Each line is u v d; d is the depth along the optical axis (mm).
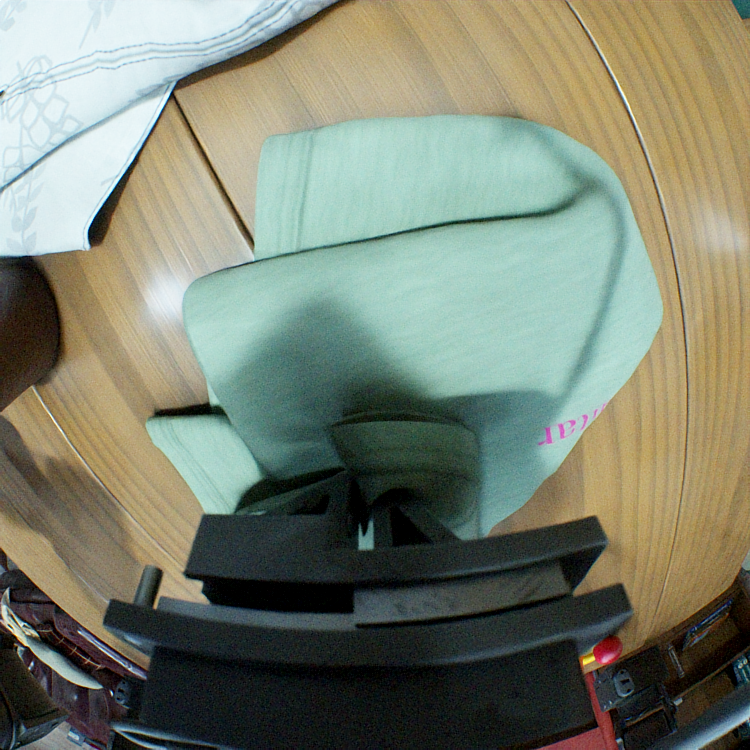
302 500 99
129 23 60
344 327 110
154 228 129
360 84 109
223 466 154
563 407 128
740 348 148
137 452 174
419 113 113
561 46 96
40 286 129
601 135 112
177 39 70
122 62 74
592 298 102
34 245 112
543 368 120
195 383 157
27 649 1369
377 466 108
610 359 116
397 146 106
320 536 70
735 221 119
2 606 1106
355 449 111
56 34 59
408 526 105
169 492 185
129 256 133
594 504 190
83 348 149
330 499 99
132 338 148
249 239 134
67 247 118
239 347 117
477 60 103
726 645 912
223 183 123
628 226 94
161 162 117
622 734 238
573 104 107
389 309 106
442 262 98
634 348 113
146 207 125
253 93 109
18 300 112
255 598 67
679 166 112
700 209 119
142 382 157
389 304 105
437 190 115
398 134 105
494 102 110
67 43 63
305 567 64
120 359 152
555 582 57
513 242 92
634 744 205
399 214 120
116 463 178
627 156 114
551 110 110
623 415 165
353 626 60
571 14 87
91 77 76
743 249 124
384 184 113
